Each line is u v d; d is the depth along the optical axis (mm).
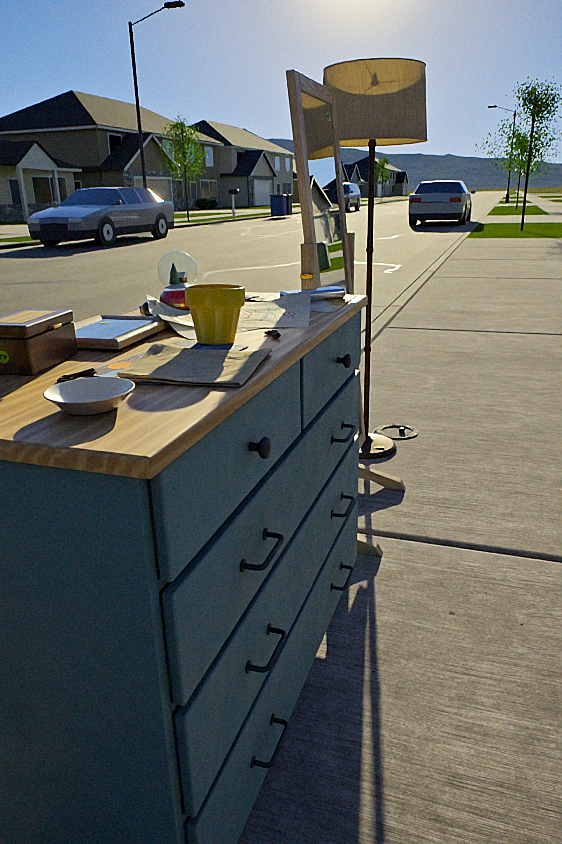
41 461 680
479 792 1231
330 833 1159
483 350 4595
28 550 752
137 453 644
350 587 1880
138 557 699
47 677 819
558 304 6317
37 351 945
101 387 821
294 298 1464
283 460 1090
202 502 781
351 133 2297
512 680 1509
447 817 1183
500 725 1383
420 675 1532
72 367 981
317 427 1272
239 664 959
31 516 731
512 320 5611
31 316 983
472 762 1296
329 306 1439
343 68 2261
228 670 917
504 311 6030
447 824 1170
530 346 4676
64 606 764
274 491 1046
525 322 5513
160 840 855
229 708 935
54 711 837
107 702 796
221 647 911
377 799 1222
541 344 4727
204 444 771
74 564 735
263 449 898
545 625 1695
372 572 1951
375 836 1152
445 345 4772
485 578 1906
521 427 3100
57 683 816
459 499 2396
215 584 843
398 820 1180
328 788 1247
